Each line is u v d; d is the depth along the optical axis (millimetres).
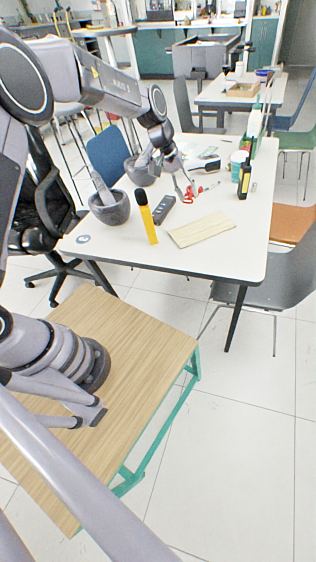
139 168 796
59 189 1208
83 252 660
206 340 1286
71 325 707
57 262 1448
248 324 1338
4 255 304
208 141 1135
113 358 637
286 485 895
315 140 1791
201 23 4554
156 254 644
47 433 133
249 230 695
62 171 2662
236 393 1108
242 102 1530
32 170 1102
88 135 3361
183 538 817
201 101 1585
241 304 747
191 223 713
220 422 1036
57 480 110
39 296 1524
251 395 1100
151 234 631
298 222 1193
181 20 4792
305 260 849
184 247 651
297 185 2280
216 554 791
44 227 1083
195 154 1034
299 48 5695
